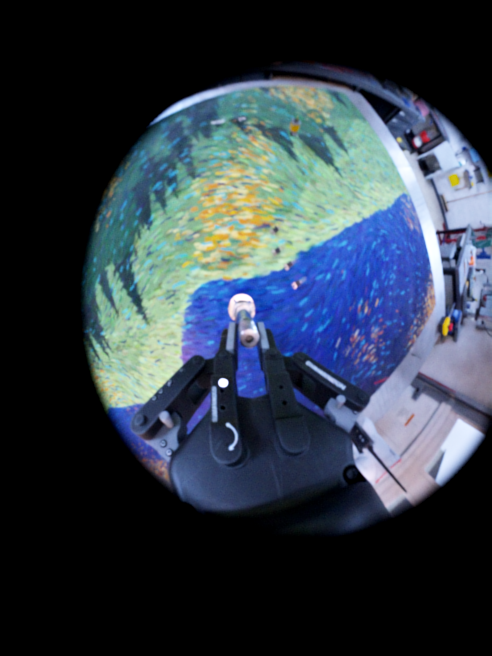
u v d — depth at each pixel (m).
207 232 0.202
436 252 0.471
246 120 0.172
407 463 0.425
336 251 0.286
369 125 0.280
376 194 0.310
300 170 0.238
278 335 0.267
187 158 0.153
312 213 0.260
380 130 0.300
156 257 0.170
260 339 0.106
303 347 0.287
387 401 0.453
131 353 0.156
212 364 0.076
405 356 0.438
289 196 0.241
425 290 0.442
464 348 0.772
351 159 0.273
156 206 0.151
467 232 0.917
